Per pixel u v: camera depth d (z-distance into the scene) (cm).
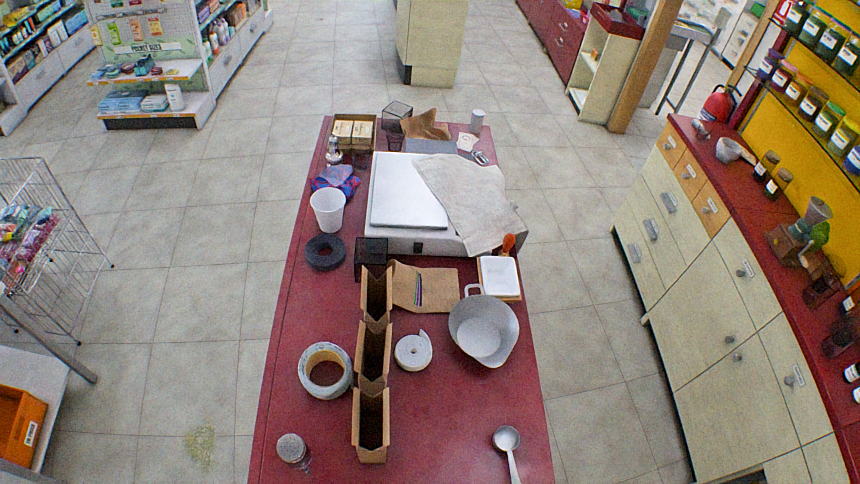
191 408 152.7
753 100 171.4
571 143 310.7
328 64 350.5
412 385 83.6
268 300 193.0
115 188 227.0
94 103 286.7
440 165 115.1
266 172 250.9
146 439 139.7
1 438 106.4
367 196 117.7
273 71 335.1
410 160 115.4
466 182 117.4
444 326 93.7
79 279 181.4
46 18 275.6
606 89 310.9
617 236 248.7
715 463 136.1
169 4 224.7
